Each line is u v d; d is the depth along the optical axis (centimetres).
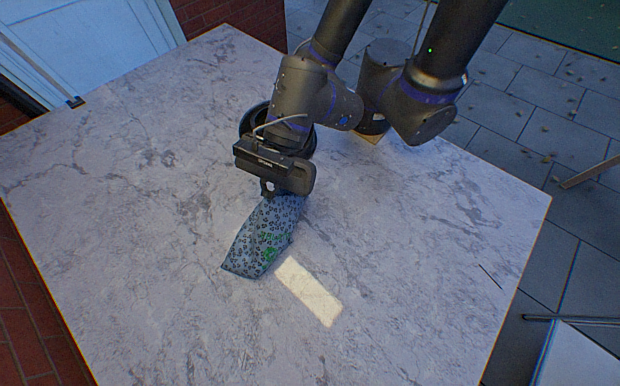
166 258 68.6
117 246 70.5
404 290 63.7
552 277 138.3
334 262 67.5
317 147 88.8
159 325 60.1
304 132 46.7
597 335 123.8
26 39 117.6
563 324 107.4
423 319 60.2
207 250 69.7
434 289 63.7
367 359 56.2
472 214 74.5
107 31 138.7
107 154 88.2
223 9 159.1
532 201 76.6
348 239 70.9
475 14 41.0
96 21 132.7
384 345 57.5
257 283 64.9
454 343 57.6
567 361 100.6
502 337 123.8
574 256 144.2
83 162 86.4
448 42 46.2
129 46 151.0
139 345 58.0
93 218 75.2
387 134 91.7
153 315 61.3
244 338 58.5
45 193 80.0
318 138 91.0
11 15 109.4
